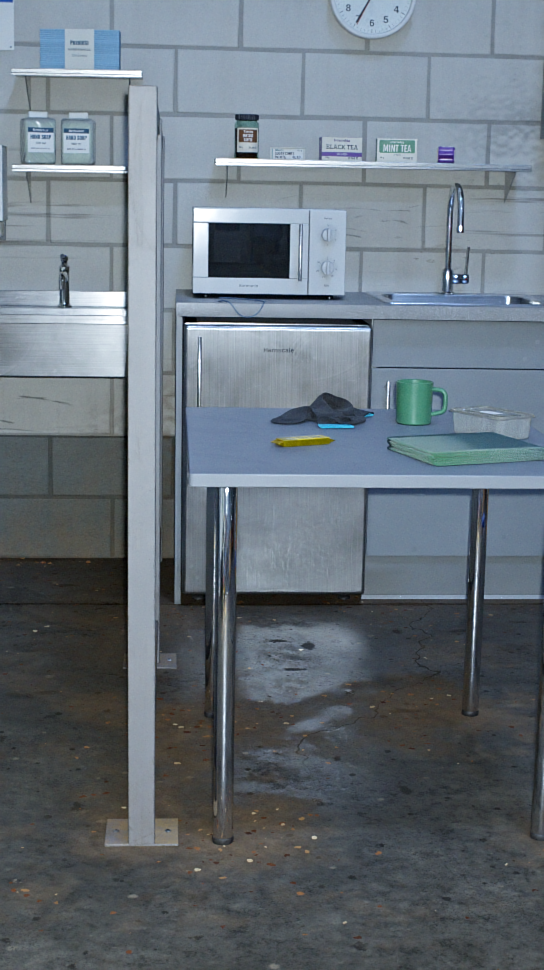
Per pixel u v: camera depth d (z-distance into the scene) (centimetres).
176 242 489.1
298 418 328.5
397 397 327.8
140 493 270.3
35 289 488.7
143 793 281.5
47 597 457.0
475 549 351.1
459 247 495.7
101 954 242.6
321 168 487.6
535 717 359.0
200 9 475.1
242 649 408.6
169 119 481.2
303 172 487.4
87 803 303.1
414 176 490.2
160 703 363.9
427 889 268.1
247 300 444.5
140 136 258.2
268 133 484.3
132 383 266.4
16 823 292.6
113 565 498.0
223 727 280.3
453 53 483.4
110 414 498.5
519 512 454.3
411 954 244.7
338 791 312.0
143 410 267.5
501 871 275.8
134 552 272.4
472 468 275.9
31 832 288.7
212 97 480.7
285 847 284.5
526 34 483.6
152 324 264.6
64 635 418.1
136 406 267.2
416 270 496.2
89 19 473.5
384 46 481.4
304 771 322.5
